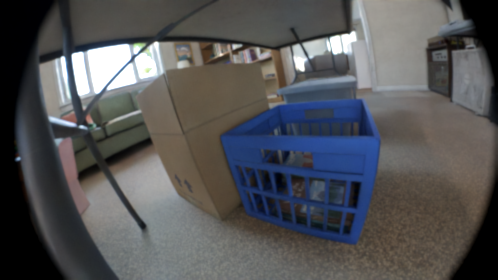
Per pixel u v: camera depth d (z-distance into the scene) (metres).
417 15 1.083
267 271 0.265
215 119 0.425
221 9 0.453
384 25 1.442
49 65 0.828
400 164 0.453
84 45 0.270
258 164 0.331
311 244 0.307
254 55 2.596
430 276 0.109
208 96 0.402
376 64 1.744
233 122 0.485
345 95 0.603
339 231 0.280
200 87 0.379
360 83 2.241
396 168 0.444
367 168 0.202
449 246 0.129
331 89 0.624
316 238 0.319
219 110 0.436
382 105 1.203
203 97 0.389
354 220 0.246
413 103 1.050
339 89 0.605
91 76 1.455
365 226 0.299
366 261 0.217
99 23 0.235
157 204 0.565
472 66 0.427
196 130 0.373
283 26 0.771
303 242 0.319
